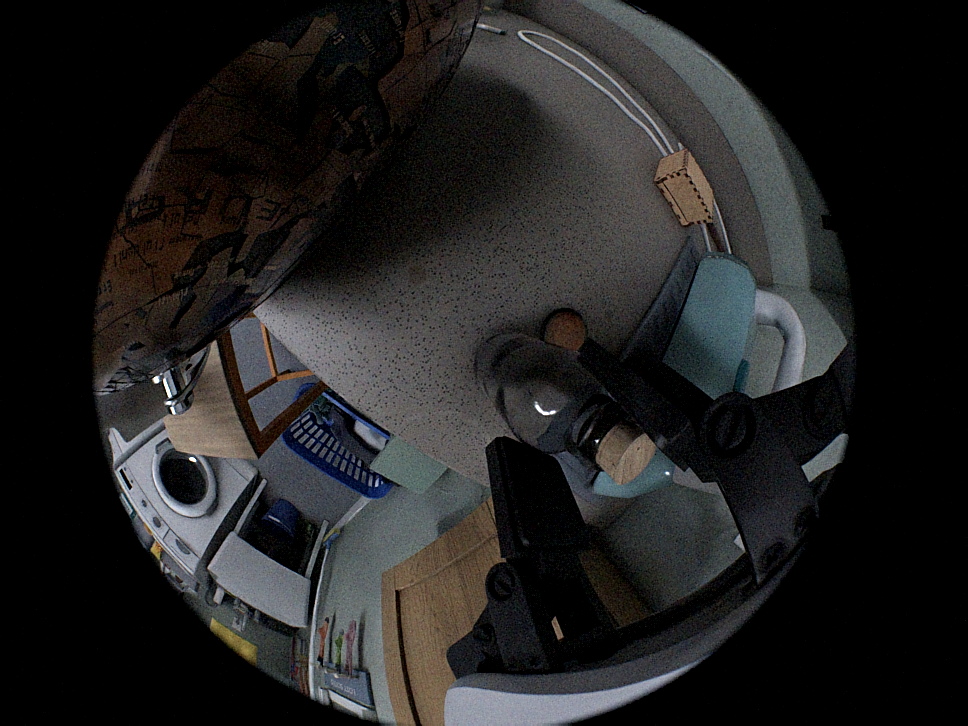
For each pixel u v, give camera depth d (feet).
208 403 0.657
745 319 0.312
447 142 0.334
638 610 0.263
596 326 0.486
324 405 2.903
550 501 0.177
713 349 0.368
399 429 0.433
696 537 0.385
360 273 0.361
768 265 0.432
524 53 0.261
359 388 0.400
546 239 0.421
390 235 0.358
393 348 0.401
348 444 2.837
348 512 3.558
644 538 0.587
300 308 0.345
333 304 0.360
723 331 0.355
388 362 0.404
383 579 0.915
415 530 1.856
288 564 2.874
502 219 0.394
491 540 0.779
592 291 0.467
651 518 0.636
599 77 0.318
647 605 0.291
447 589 0.667
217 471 2.030
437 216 0.369
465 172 0.358
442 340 0.418
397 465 1.895
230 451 0.734
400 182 0.338
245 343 2.623
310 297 0.346
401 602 0.705
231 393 0.714
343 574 1.964
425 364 0.419
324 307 0.357
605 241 0.451
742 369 0.296
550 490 0.193
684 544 0.409
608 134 0.390
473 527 0.880
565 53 0.264
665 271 0.517
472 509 1.588
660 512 0.620
